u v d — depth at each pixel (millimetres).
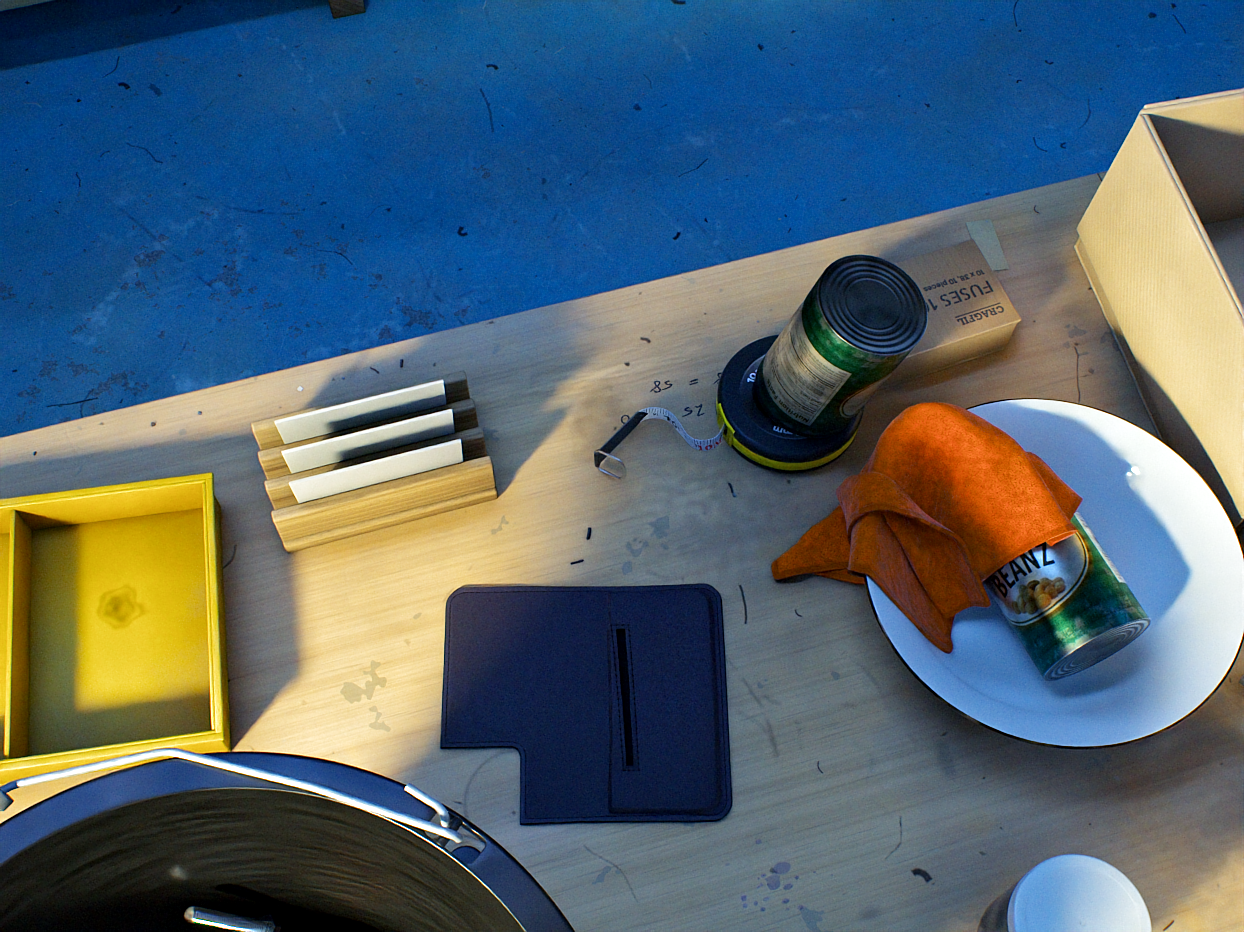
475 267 2083
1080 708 897
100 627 940
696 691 926
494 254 2093
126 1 2289
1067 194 1113
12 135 2169
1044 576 882
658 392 1029
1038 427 954
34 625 940
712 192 2150
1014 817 902
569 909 872
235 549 970
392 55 2252
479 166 2162
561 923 605
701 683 929
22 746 894
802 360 921
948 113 2224
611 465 1003
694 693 926
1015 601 894
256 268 2075
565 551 974
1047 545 887
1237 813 906
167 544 966
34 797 895
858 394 930
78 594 950
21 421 1959
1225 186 1057
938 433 922
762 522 987
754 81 2244
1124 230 997
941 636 923
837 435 989
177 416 1013
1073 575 878
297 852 684
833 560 968
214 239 2095
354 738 915
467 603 954
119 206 2117
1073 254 1089
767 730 923
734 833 894
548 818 893
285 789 627
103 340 2017
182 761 632
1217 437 931
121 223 2104
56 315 2034
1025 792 909
